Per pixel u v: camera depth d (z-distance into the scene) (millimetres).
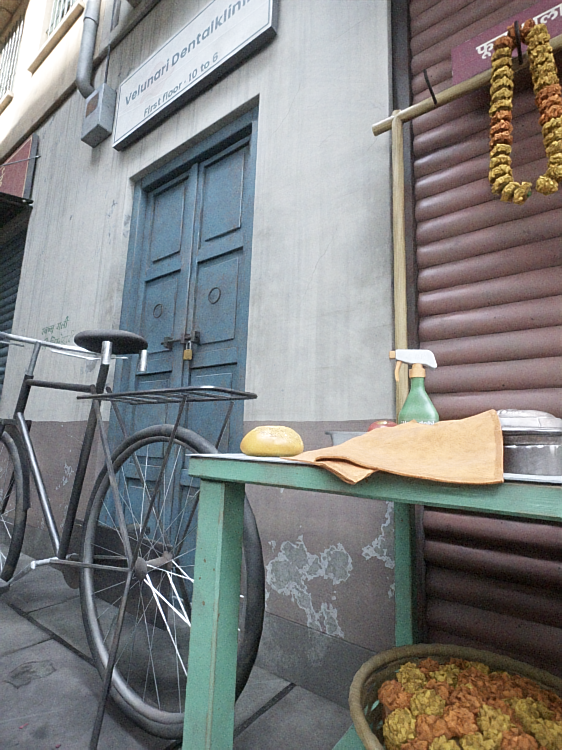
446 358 1049
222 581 415
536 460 286
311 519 1150
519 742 432
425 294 1124
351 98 1309
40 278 2688
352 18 1362
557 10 908
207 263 1787
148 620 985
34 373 2497
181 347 1758
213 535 423
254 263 1460
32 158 3030
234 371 1576
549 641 833
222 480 418
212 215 1806
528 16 945
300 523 1170
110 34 2536
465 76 1017
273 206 1449
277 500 1232
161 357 1884
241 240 1650
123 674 1119
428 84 976
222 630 410
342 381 1161
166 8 2205
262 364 1359
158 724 826
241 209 1706
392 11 1306
